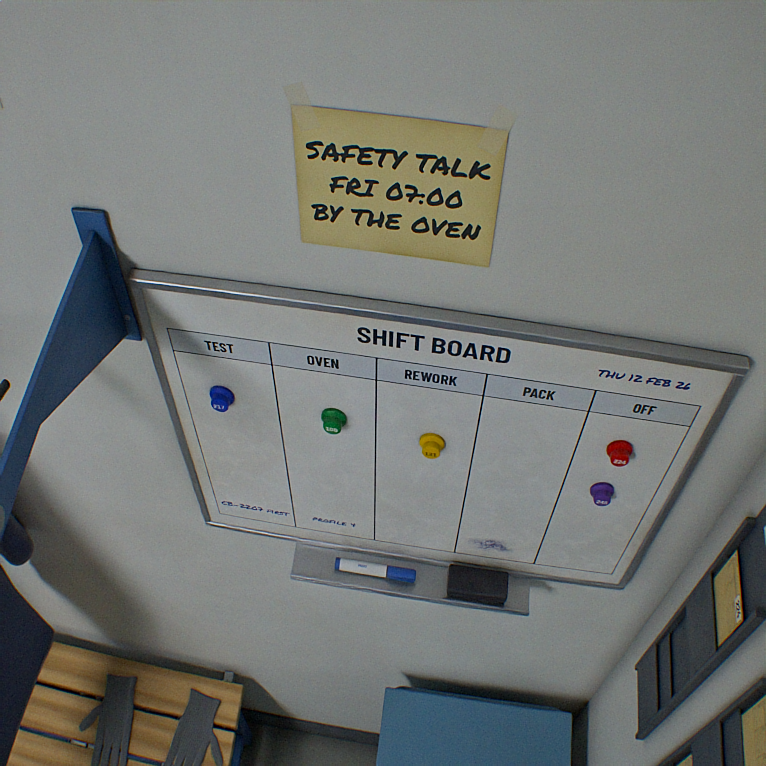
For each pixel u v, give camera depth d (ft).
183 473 3.956
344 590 4.710
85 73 2.237
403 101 2.170
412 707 5.347
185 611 5.467
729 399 2.795
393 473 3.550
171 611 5.522
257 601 5.077
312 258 2.688
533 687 5.535
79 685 6.139
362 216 2.508
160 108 2.302
